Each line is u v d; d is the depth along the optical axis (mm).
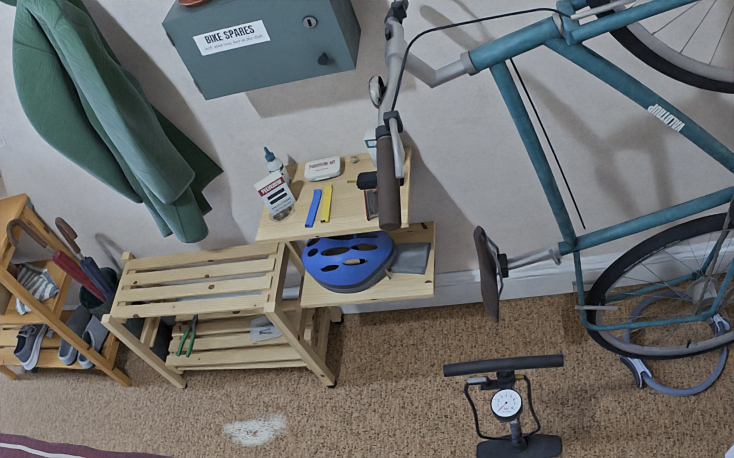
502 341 1994
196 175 1694
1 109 1538
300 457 1941
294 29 1146
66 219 1951
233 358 2041
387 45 939
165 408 2199
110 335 2270
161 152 1406
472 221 1801
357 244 1686
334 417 1999
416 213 1792
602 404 1754
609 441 1674
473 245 1893
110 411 2257
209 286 1817
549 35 863
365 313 2216
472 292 2064
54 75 1252
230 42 1178
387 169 844
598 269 1912
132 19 1298
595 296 1422
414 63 942
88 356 2107
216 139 1608
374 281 1715
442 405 1919
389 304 2164
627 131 1458
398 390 1996
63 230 1721
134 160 1377
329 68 1219
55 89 1272
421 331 2106
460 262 1969
